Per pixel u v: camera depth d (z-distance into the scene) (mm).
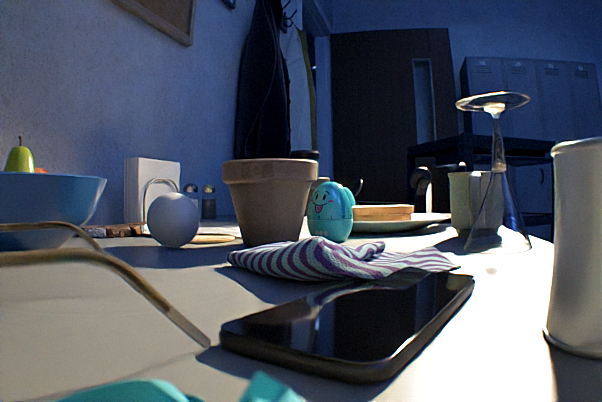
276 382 63
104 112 775
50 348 121
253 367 131
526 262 296
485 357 124
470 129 2828
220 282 276
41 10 559
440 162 1975
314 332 145
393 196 3102
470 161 1685
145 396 74
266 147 1374
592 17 2822
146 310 194
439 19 3247
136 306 199
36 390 86
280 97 1404
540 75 2594
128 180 696
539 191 2583
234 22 1431
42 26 570
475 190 453
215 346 150
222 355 141
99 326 158
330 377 118
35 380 92
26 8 520
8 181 240
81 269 286
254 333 143
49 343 126
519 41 3050
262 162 440
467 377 110
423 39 3063
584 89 2484
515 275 254
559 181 130
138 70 888
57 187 280
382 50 3159
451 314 177
